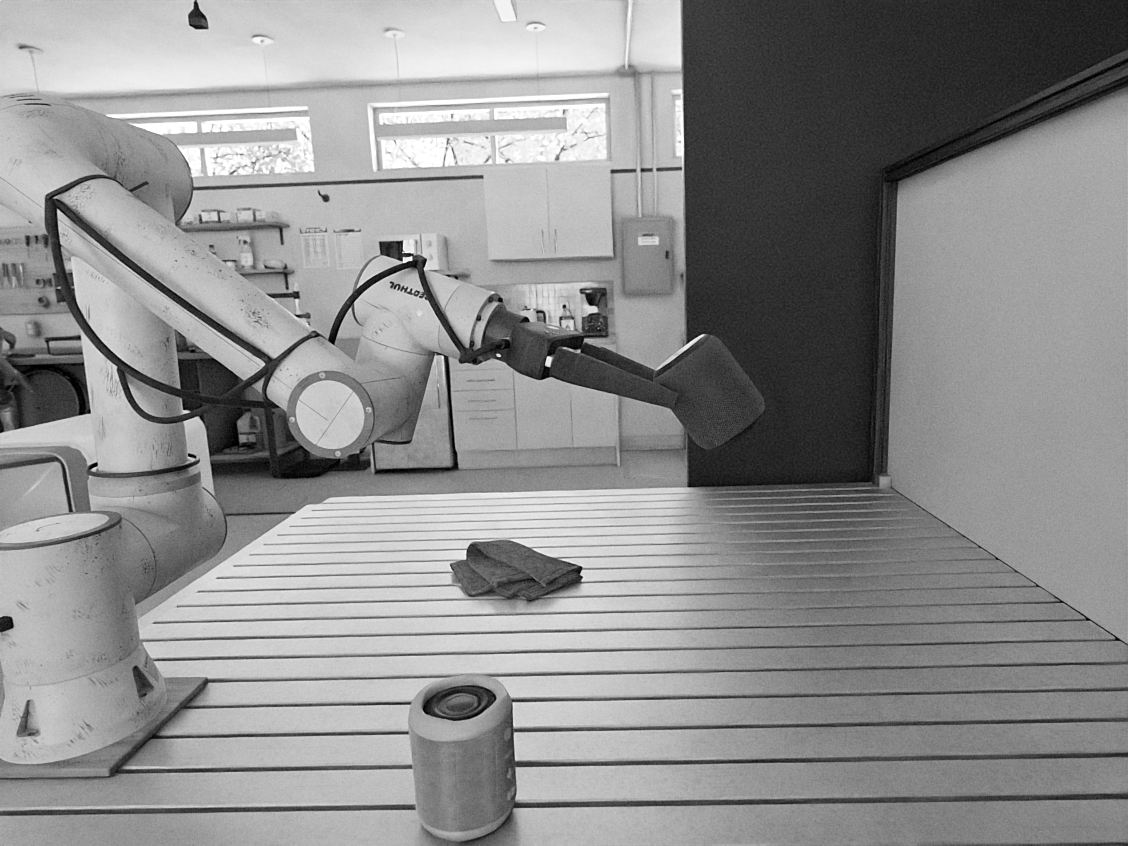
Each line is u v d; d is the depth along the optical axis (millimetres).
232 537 3811
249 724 748
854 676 799
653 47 4761
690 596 1029
